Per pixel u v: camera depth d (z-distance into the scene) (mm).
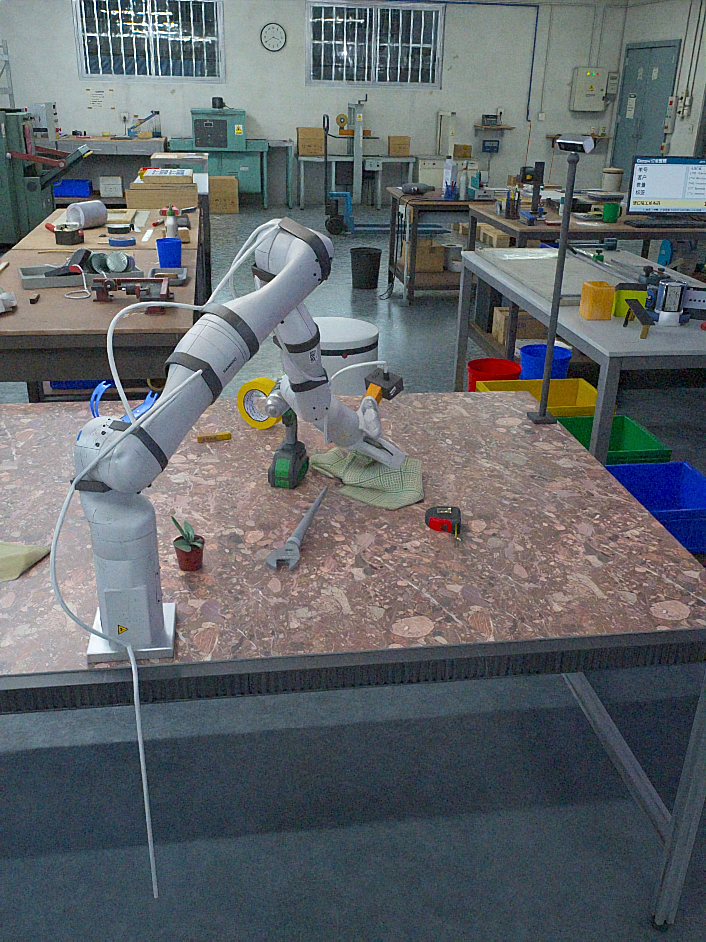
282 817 1922
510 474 1890
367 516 1690
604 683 2383
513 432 2120
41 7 10225
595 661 1327
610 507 1752
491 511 1723
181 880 1764
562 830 1907
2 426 2074
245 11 10571
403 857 1830
